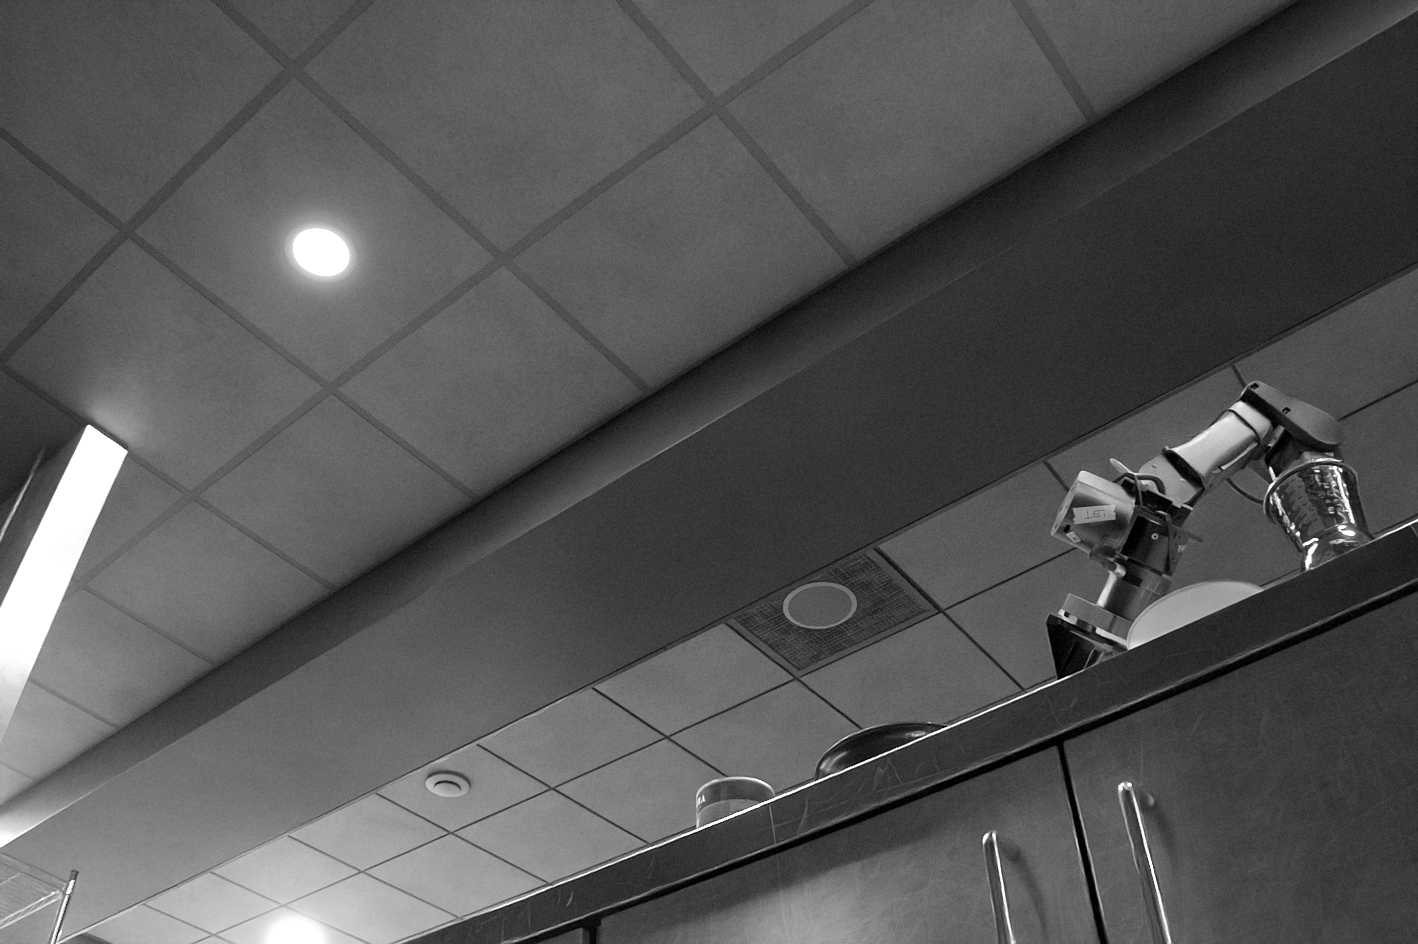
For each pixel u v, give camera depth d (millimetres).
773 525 3041
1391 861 755
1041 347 2649
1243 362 3376
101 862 4310
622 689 4435
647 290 2807
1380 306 3235
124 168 2536
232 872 5465
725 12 2333
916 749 1058
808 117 2499
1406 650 829
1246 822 837
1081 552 3942
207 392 2997
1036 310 2576
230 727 3657
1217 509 3810
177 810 4024
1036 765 977
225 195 2595
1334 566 898
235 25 2317
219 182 2571
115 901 4544
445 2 2303
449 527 3323
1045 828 939
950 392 2738
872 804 1055
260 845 4191
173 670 3831
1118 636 1144
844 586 4034
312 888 5573
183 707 3822
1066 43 2383
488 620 3292
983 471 2919
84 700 3953
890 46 2387
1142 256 2479
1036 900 908
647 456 2884
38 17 2279
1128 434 3569
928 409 2774
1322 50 2189
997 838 915
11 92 2392
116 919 5862
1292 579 916
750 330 2898
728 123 2508
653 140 2532
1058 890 901
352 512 3315
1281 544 3938
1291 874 794
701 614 3287
